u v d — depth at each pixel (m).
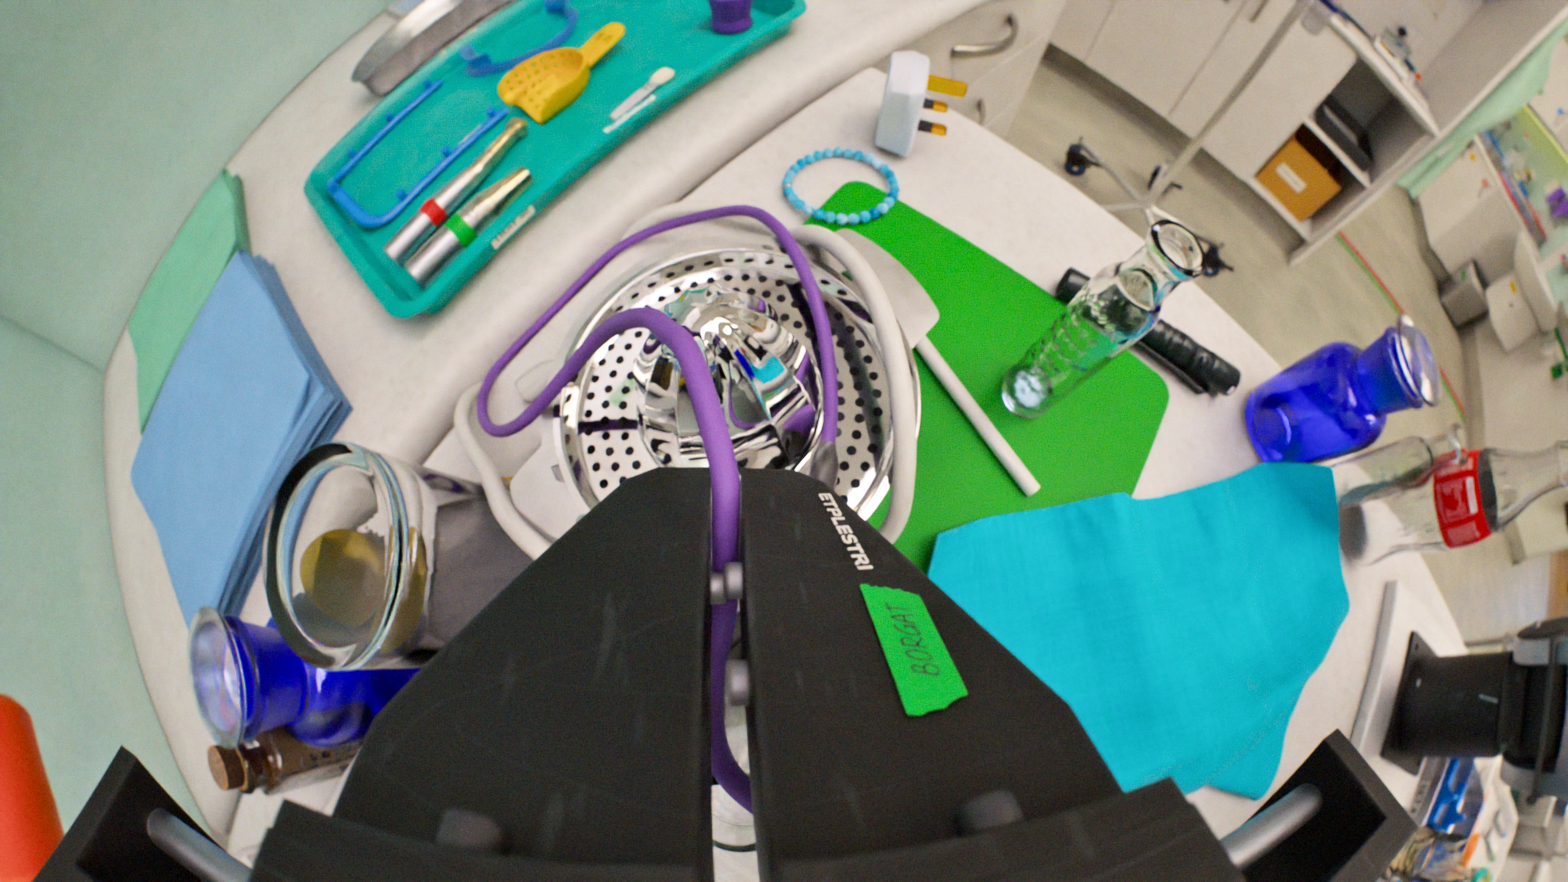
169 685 0.141
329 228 0.213
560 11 0.299
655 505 0.078
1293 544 0.217
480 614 0.051
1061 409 0.226
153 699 0.131
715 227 0.245
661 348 0.119
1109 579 0.196
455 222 0.214
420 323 0.223
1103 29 1.292
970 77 0.523
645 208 0.258
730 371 0.122
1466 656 0.144
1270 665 0.186
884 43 0.314
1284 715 0.194
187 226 0.202
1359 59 0.886
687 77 0.249
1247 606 0.203
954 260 0.244
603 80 0.272
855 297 0.177
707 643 0.061
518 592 0.056
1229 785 0.176
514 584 0.057
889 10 0.315
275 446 0.175
